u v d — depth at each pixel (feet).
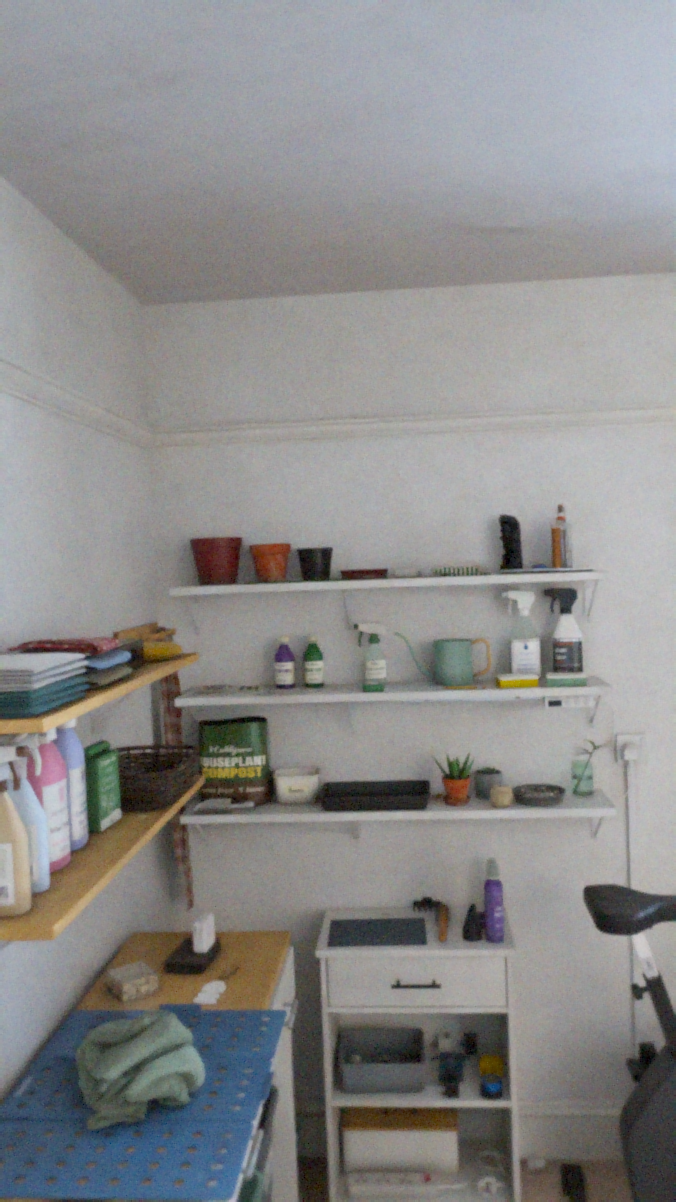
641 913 7.691
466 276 8.829
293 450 9.308
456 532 9.213
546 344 9.082
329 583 8.602
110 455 8.209
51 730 5.544
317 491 9.304
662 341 8.997
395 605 9.285
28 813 5.136
